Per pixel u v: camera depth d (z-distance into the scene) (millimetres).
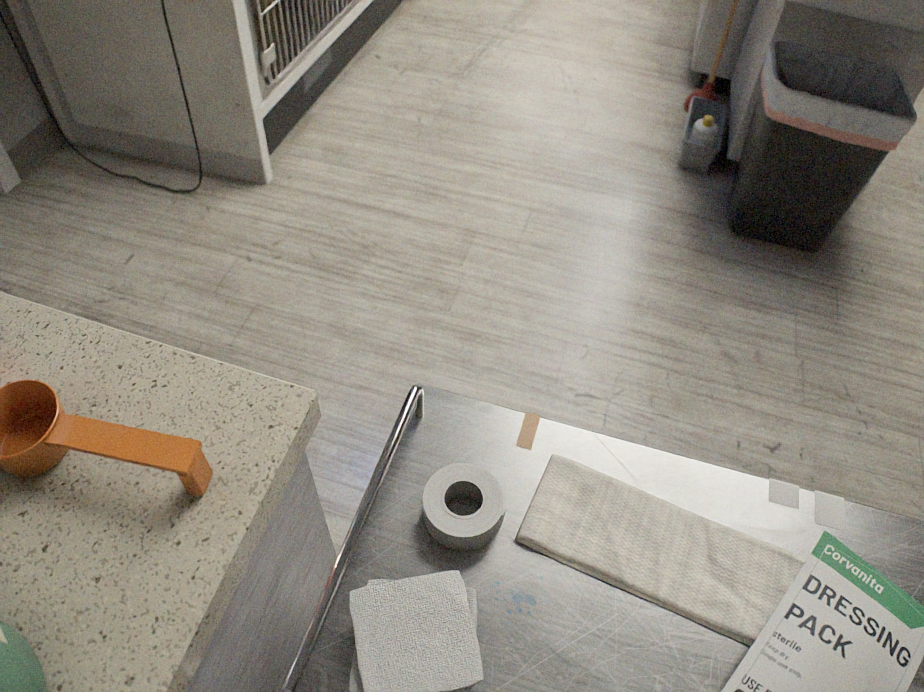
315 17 2202
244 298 1744
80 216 1920
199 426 458
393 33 2653
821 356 1709
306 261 1835
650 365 1667
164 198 1978
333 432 1511
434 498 468
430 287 1794
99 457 439
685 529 483
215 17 1627
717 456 1513
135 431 411
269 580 495
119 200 1968
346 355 1645
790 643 414
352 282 1794
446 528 455
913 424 1586
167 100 1886
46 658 356
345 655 422
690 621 444
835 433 1563
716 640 436
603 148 2218
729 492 506
